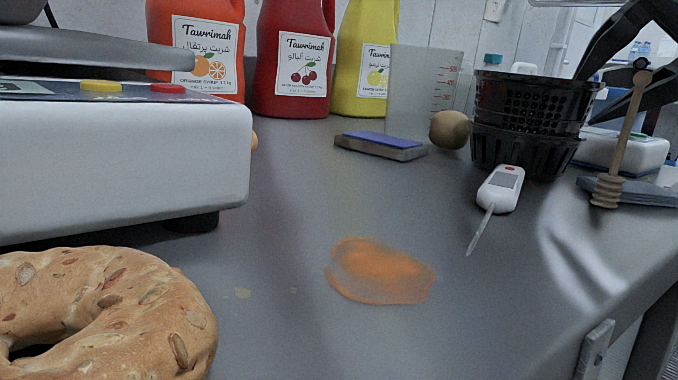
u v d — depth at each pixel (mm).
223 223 261
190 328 127
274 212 287
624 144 370
